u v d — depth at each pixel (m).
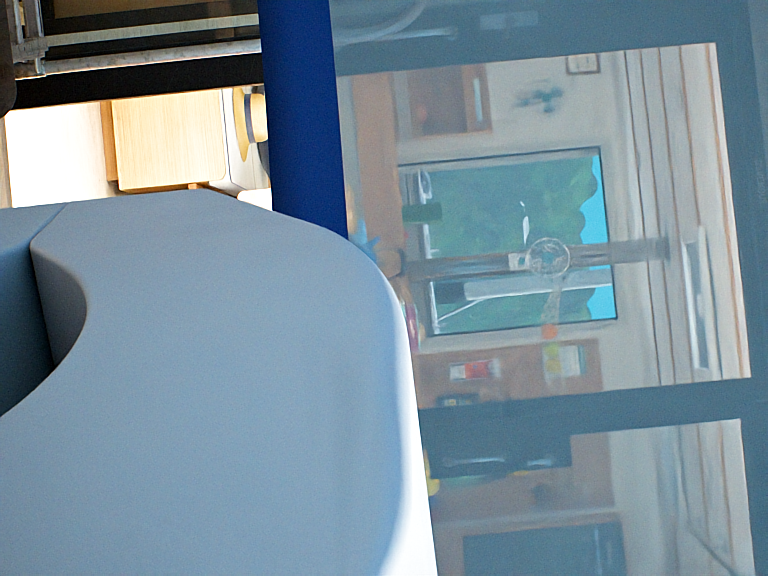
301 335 0.143
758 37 0.760
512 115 0.754
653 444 0.707
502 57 0.760
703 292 0.722
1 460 0.129
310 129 0.755
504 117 0.754
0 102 3.335
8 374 0.178
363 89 0.759
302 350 0.141
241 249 0.165
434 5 0.763
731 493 0.706
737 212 0.735
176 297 0.153
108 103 6.686
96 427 0.132
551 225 0.736
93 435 0.131
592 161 0.746
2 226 0.189
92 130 6.504
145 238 0.174
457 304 0.724
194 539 0.118
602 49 0.760
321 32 0.763
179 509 0.121
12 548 0.119
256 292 0.152
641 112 0.753
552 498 0.706
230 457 0.127
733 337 0.715
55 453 0.130
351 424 0.130
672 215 0.735
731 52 0.759
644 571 0.708
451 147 0.750
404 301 0.725
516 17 0.763
